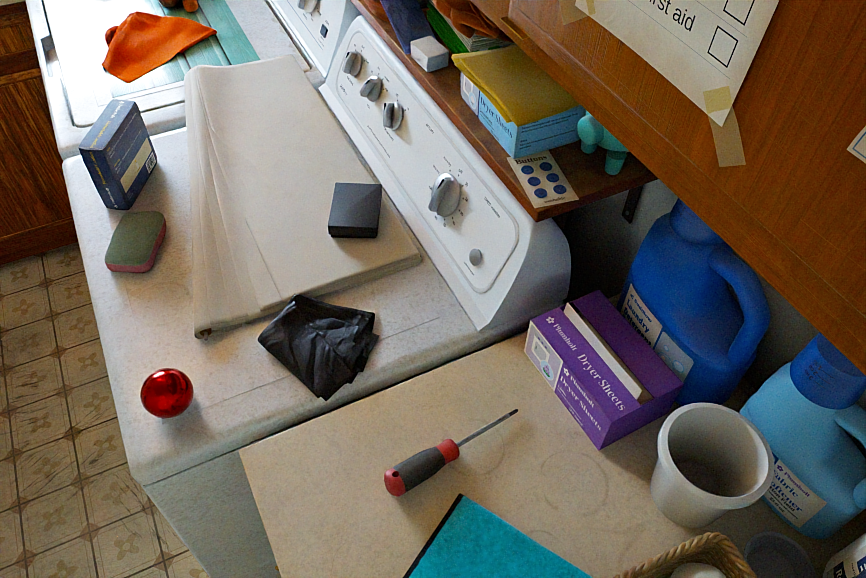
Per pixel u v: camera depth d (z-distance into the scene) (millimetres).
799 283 361
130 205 1148
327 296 1035
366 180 1187
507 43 1025
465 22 943
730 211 388
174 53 1445
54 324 2120
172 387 857
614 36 418
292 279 1034
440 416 907
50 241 2298
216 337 982
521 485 846
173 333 985
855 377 670
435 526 811
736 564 726
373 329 996
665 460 748
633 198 1043
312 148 1237
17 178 1992
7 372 2004
